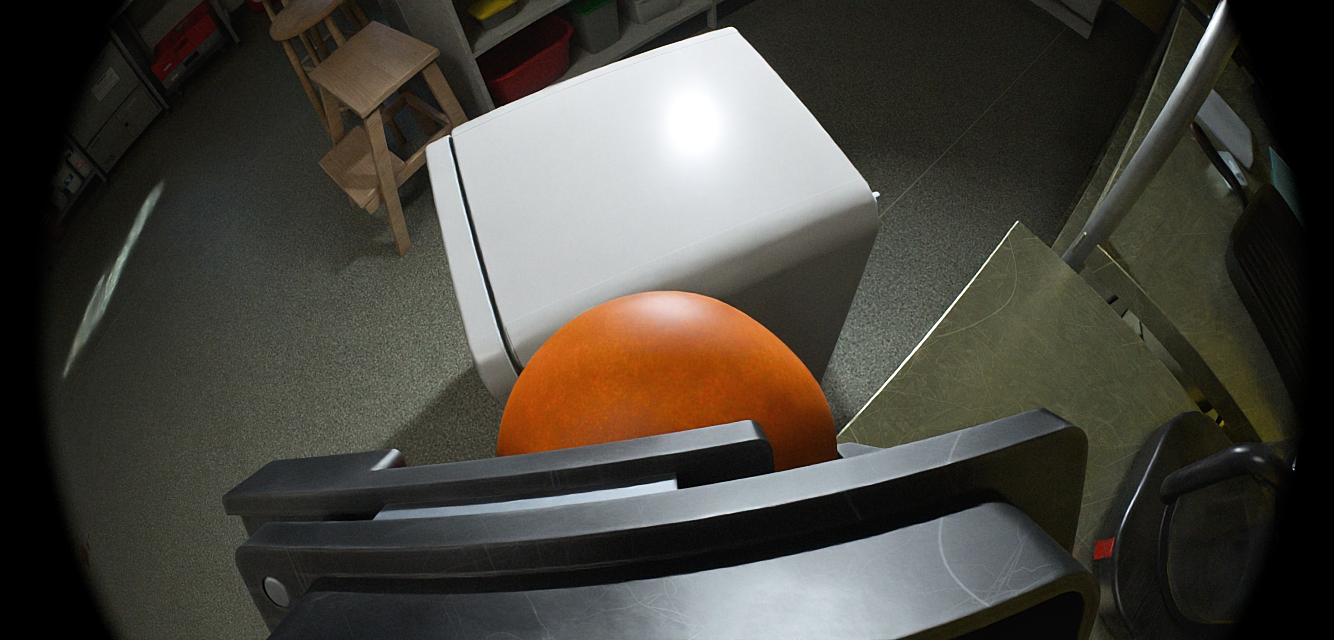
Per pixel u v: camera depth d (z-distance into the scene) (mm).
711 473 70
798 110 800
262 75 2250
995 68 1756
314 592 50
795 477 58
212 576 1191
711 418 100
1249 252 383
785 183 743
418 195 1686
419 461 1318
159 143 2225
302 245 1665
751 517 53
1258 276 368
